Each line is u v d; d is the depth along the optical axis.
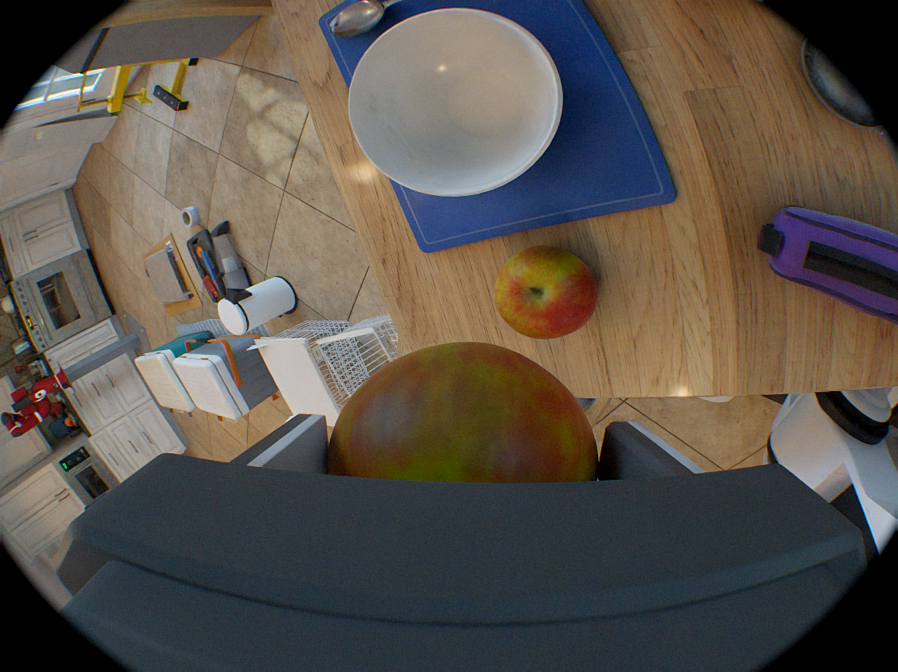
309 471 0.102
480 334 0.406
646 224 0.282
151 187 1.964
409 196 0.360
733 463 1.128
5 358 2.604
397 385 0.104
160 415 3.528
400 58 0.252
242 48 1.210
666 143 0.244
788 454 0.404
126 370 3.290
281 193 1.488
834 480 0.319
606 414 1.289
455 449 0.090
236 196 1.623
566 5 0.210
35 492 2.297
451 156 0.298
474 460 0.088
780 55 0.160
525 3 0.221
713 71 0.196
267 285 1.651
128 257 2.541
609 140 0.258
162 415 3.543
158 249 2.197
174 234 2.032
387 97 0.278
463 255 0.372
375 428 0.098
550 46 0.236
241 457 0.079
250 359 1.915
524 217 0.321
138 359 2.239
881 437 0.306
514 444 0.090
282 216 1.544
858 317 0.218
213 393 1.824
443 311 0.413
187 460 0.052
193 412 3.231
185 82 1.441
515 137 0.276
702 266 0.275
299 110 1.257
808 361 0.257
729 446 1.112
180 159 1.708
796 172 0.203
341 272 1.536
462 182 0.277
